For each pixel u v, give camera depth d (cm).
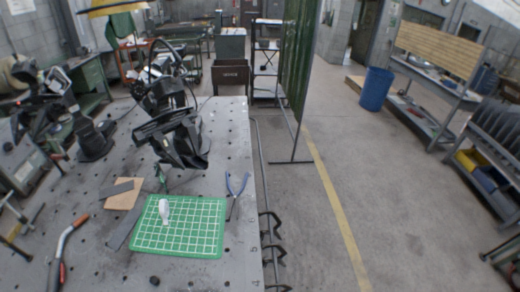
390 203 164.7
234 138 95.4
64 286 39.1
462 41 153.0
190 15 702.4
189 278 47.2
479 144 156.2
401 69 262.7
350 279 115.9
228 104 121.5
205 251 53.4
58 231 51.6
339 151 221.8
